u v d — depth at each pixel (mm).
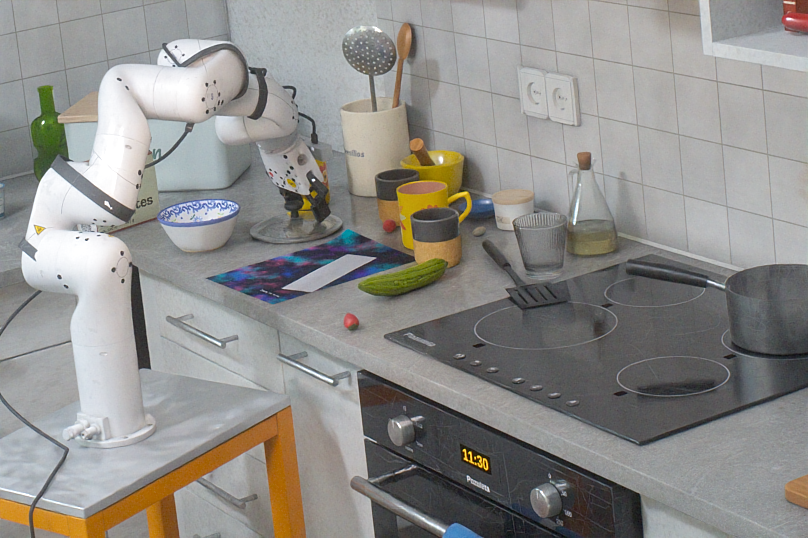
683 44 3388
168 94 3322
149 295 3962
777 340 2970
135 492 3109
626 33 3509
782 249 3274
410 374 3108
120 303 3228
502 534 2969
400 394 3143
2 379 3920
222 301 3603
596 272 3428
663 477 2641
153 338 3982
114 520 3076
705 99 3366
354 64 3975
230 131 3665
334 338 3288
